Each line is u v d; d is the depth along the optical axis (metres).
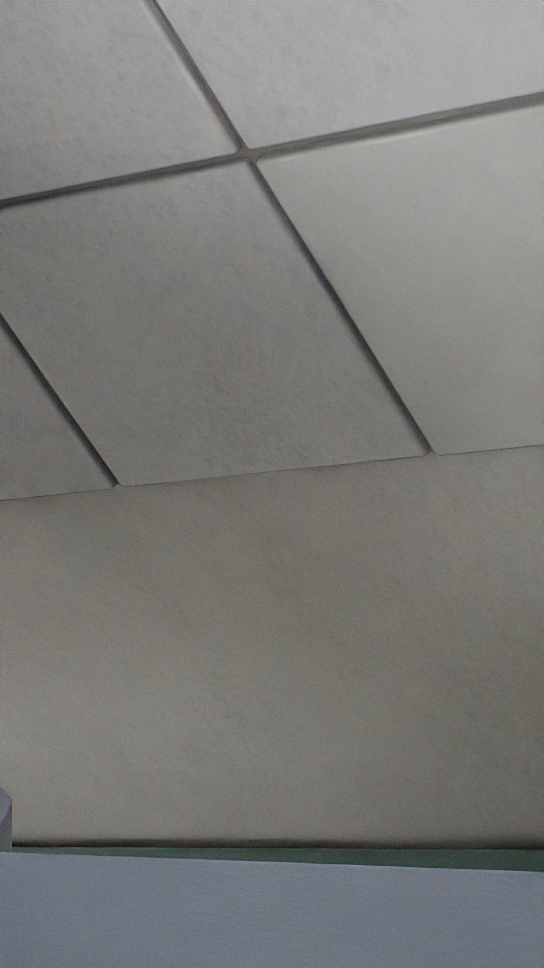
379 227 0.618
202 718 0.801
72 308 0.685
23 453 0.736
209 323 0.667
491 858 0.767
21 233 0.674
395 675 0.746
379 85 0.589
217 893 0.145
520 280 0.611
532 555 0.687
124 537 0.755
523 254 0.605
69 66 0.625
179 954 0.137
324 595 0.735
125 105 0.626
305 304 0.647
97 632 0.793
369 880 0.147
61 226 0.665
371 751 0.776
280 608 0.747
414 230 0.614
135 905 0.143
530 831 0.770
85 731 0.833
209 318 0.666
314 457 0.685
